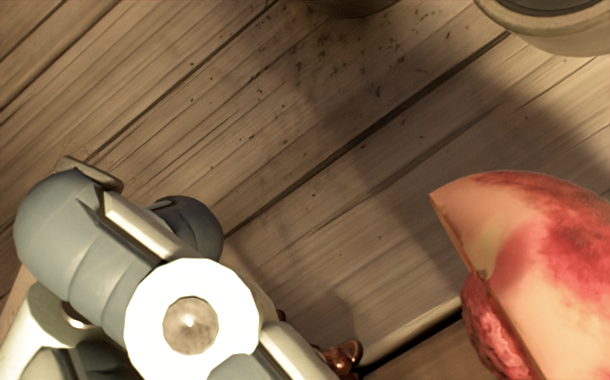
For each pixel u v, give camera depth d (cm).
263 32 39.5
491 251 24.3
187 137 40.8
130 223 12.5
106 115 44.3
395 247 33.2
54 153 46.0
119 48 44.9
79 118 45.5
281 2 39.3
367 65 35.8
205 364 12.0
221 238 16.9
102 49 45.7
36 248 12.6
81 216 12.5
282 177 37.1
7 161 48.2
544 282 22.7
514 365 24.5
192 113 40.9
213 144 39.7
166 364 12.0
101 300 12.4
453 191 25.2
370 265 33.7
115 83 44.5
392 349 32.7
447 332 31.3
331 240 35.0
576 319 22.5
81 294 12.5
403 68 34.8
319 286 34.8
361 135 35.3
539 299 22.6
